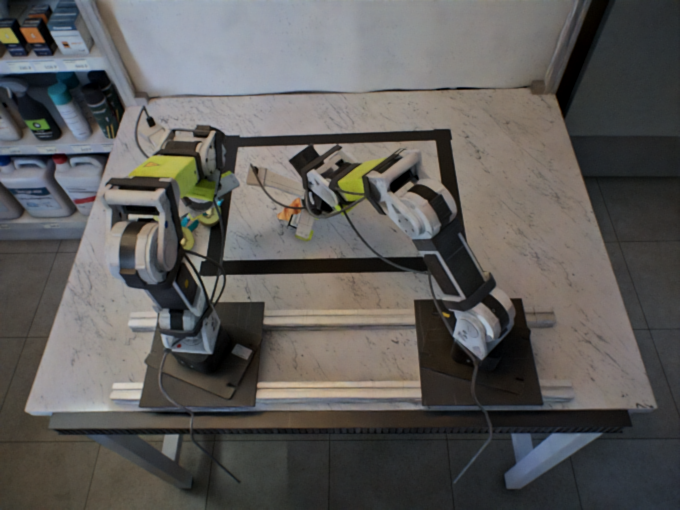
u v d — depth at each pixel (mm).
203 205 931
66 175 1985
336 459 1751
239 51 1286
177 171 712
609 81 1932
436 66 1322
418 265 1083
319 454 1762
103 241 1151
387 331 1005
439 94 1367
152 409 941
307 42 1275
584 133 2150
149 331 1023
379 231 1135
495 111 1323
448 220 766
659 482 1672
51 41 1573
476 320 803
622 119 2080
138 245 647
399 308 1031
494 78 1345
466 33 1249
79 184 2007
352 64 1310
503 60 1299
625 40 1789
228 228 1156
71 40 1541
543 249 1092
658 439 1744
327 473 1729
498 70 1324
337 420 920
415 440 1774
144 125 919
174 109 1378
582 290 1036
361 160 1251
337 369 968
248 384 921
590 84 1946
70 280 1099
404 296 1045
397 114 1332
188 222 1146
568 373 946
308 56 1308
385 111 1340
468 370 909
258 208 1184
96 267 1114
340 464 1742
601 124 2106
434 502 1668
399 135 1291
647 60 1851
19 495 1731
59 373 986
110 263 652
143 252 645
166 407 910
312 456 1760
